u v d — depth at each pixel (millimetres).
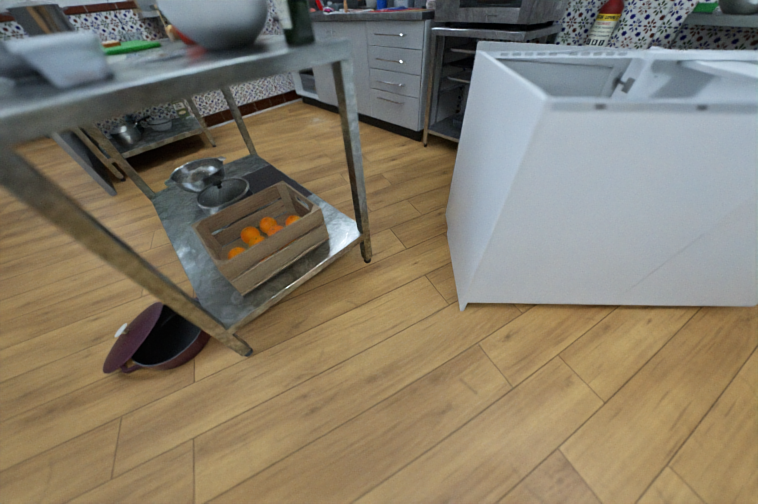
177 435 746
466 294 910
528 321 963
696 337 878
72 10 1629
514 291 877
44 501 640
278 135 2377
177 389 841
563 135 454
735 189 510
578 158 486
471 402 783
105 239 433
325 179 1761
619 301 893
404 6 1740
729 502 583
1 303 1127
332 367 880
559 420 734
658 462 648
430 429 738
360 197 903
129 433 752
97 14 1719
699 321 919
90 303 1109
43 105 308
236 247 913
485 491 634
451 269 1160
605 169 500
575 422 727
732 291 805
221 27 511
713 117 408
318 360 899
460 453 694
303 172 1847
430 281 1119
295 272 913
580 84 875
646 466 645
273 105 2978
